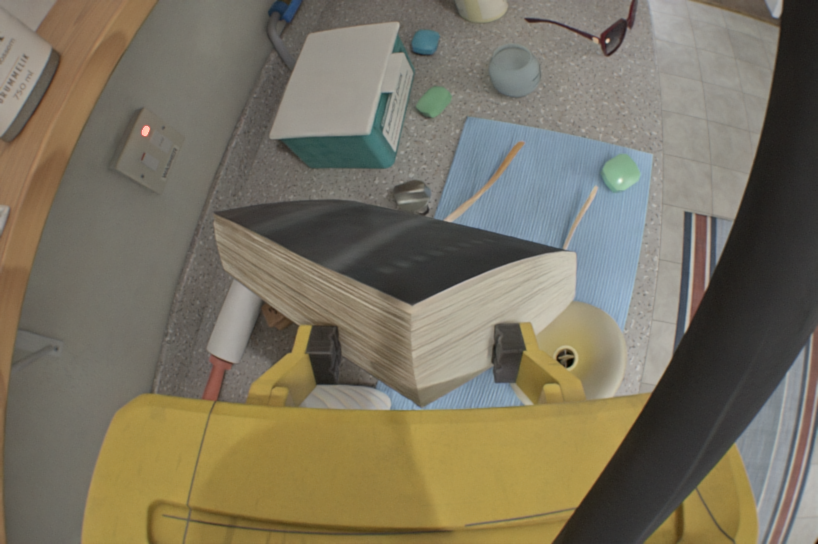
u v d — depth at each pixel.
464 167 0.558
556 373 0.140
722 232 1.196
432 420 0.119
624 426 0.111
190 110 0.554
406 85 0.600
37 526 0.349
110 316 0.487
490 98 0.581
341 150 0.562
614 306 0.454
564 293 0.204
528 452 0.108
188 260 0.596
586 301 0.466
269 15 0.622
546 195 0.514
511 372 0.159
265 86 0.666
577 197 0.501
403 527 0.093
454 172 0.561
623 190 0.470
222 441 0.113
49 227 0.383
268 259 0.202
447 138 0.584
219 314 0.571
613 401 0.119
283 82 0.705
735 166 1.229
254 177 0.675
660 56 1.430
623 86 0.522
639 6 0.546
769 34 1.265
